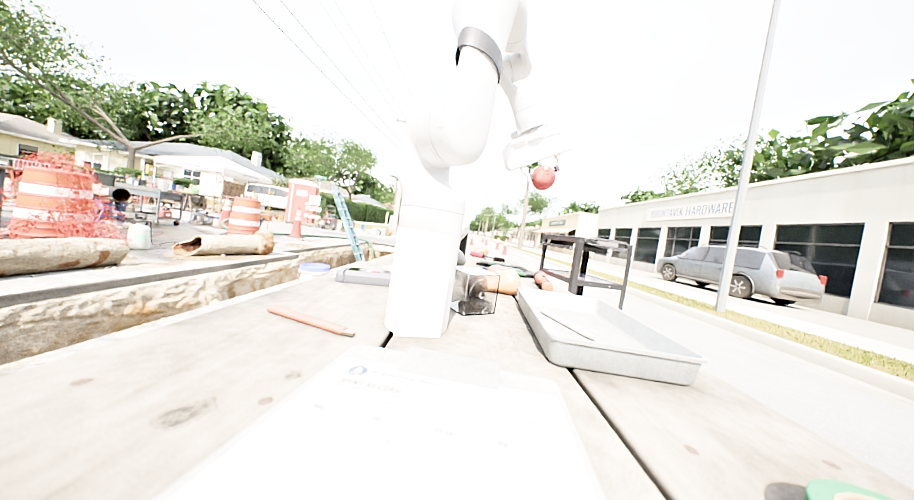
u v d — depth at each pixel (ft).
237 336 0.917
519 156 2.400
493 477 0.515
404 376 0.807
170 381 0.658
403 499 0.449
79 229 11.272
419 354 0.906
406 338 1.109
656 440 0.713
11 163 24.590
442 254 1.145
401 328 1.111
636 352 1.017
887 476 0.711
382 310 1.401
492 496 0.477
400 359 0.907
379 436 0.571
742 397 1.038
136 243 11.868
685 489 0.571
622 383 1.002
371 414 0.631
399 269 1.145
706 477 0.613
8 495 0.384
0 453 0.438
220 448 0.491
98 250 8.596
